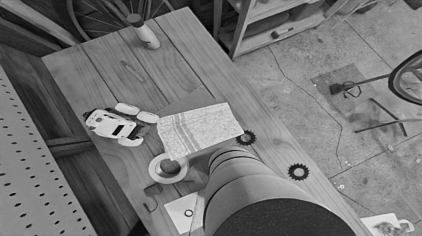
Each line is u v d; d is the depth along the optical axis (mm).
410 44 1423
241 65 1349
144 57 385
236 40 1025
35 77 413
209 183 187
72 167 340
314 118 1285
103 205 346
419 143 1271
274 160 351
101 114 257
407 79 1364
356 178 1213
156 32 397
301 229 101
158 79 376
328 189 343
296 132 1262
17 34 380
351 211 336
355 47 1404
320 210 103
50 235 184
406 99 804
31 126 247
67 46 678
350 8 1377
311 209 103
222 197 131
